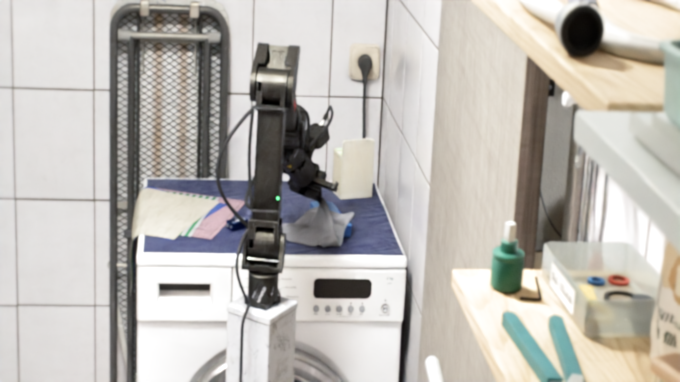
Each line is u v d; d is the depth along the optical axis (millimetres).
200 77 3262
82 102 3274
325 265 2828
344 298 2854
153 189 3142
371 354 2909
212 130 3316
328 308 2852
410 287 2936
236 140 3348
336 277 2840
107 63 3256
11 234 3339
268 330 2487
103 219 3359
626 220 1517
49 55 3233
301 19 3287
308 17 3288
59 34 3223
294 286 2834
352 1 3292
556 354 1213
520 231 1703
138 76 3242
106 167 3324
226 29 3218
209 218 2999
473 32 2081
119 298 3392
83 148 3304
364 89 3324
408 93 2986
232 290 2825
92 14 3220
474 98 2051
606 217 1589
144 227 2911
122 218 3342
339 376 2921
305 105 3347
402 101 3067
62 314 3412
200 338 2849
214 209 3053
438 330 2388
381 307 2868
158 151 3312
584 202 1488
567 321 1288
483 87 1968
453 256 2227
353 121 3373
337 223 2916
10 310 3391
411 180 2933
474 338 1981
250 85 2471
